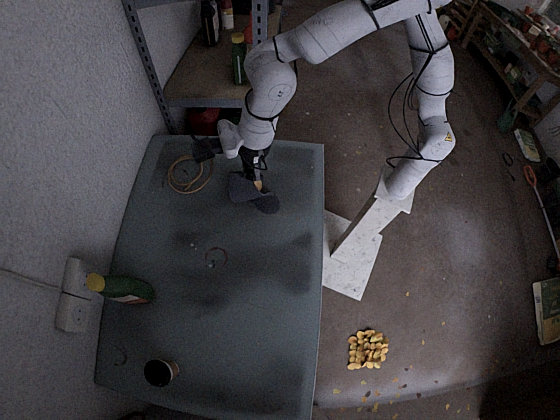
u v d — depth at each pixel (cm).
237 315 61.8
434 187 179.0
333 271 150.4
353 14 28.8
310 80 225.9
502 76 233.7
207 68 92.3
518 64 237.2
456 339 129.2
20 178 32.2
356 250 129.5
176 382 53.0
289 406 51.5
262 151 53.1
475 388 111.9
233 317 61.6
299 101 212.0
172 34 83.8
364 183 178.3
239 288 64.9
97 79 49.9
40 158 36.8
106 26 46.4
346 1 28.6
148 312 60.8
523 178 189.5
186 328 59.7
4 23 21.0
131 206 74.0
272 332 60.2
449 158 192.8
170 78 90.0
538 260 150.6
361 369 125.3
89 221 55.8
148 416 71.4
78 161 49.3
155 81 75.9
